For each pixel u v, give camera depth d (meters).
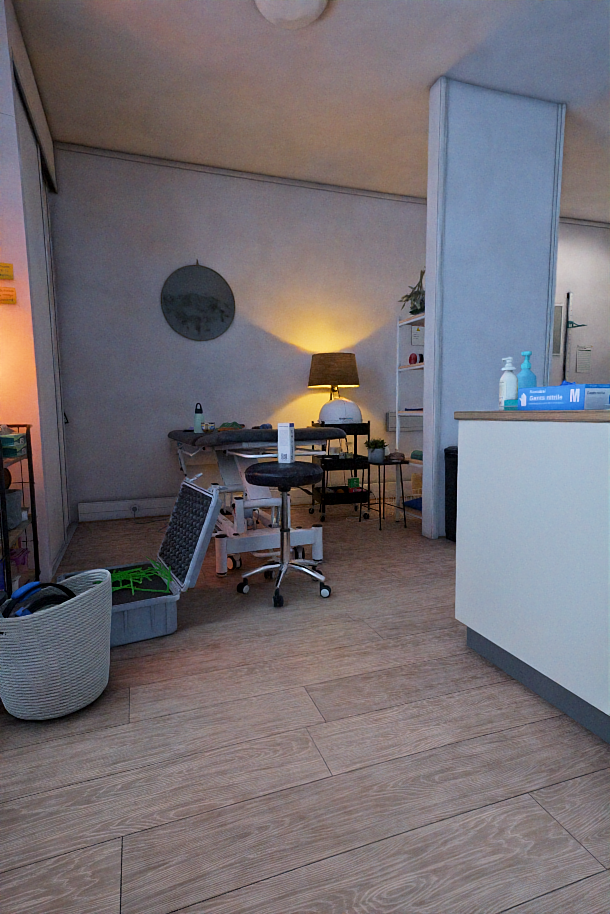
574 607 1.327
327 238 4.444
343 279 4.530
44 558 2.504
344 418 3.809
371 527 3.664
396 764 1.223
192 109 3.304
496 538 1.594
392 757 1.247
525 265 3.364
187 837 1.027
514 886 0.921
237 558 2.674
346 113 3.363
